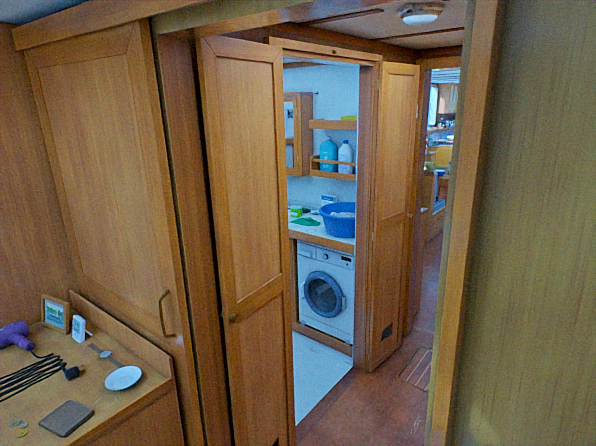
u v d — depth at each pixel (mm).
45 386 1230
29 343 1373
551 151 494
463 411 671
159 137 1001
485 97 485
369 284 2302
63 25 1113
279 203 1446
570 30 453
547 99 483
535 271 541
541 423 591
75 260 1609
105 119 1143
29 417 1111
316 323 2767
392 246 2364
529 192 521
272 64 1298
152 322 1291
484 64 476
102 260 1436
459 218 543
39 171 1511
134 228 1206
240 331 1367
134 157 1093
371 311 2341
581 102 463
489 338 608
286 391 1717
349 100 2661
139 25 914
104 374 1276
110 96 1090
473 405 656
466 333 630
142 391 1196
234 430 1435
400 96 2091
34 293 1572
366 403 2238
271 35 1347
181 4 777
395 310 2570
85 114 1216
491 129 530
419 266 3042
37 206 1527
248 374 1448
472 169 516
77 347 1421
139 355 1349
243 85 1196
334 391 2334
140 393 1188
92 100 1163
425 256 4295
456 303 579
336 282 2531
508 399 614
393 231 2336
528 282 551
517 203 533
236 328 1330
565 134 480
